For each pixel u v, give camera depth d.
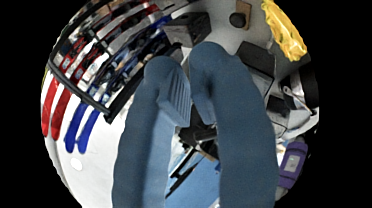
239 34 0.155
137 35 0.664
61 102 0.343
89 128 0.620
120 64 4.844
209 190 1.126
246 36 0.147
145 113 0.063
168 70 0.072
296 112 0.156
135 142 0.054
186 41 0.169
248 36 0.144
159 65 0.070
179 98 0.073
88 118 0.593
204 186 1.173
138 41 0.660
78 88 0.418
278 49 0.111
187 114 0.084
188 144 0.489
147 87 0.076
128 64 0.734
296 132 0.187
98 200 0.613
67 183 0.336
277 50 0.115
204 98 0.056
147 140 0.055
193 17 0.146
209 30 0.181
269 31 0.099
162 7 0.118
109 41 0.493
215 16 0.152
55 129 0.297
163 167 0.063
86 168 0.988
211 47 0.057
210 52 0.057
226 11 0.126
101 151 1.824
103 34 2.882
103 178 1.150
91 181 0.847
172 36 0.176
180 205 1.085
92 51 0.404
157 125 0.064
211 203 1.012
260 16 0.087
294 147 0.361
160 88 0.067
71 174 0.561
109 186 1.088
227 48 0.208
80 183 0.599
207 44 0.059
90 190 0.663
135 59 0.753
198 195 1.123
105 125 3.291
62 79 0.285
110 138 2.798
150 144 0.055
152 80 0.072
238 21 0.092
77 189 0.439
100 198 0.684
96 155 1.542
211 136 0.373
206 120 0.076
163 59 0.072
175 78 0.071
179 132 0.513
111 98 6.486
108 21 0.394
